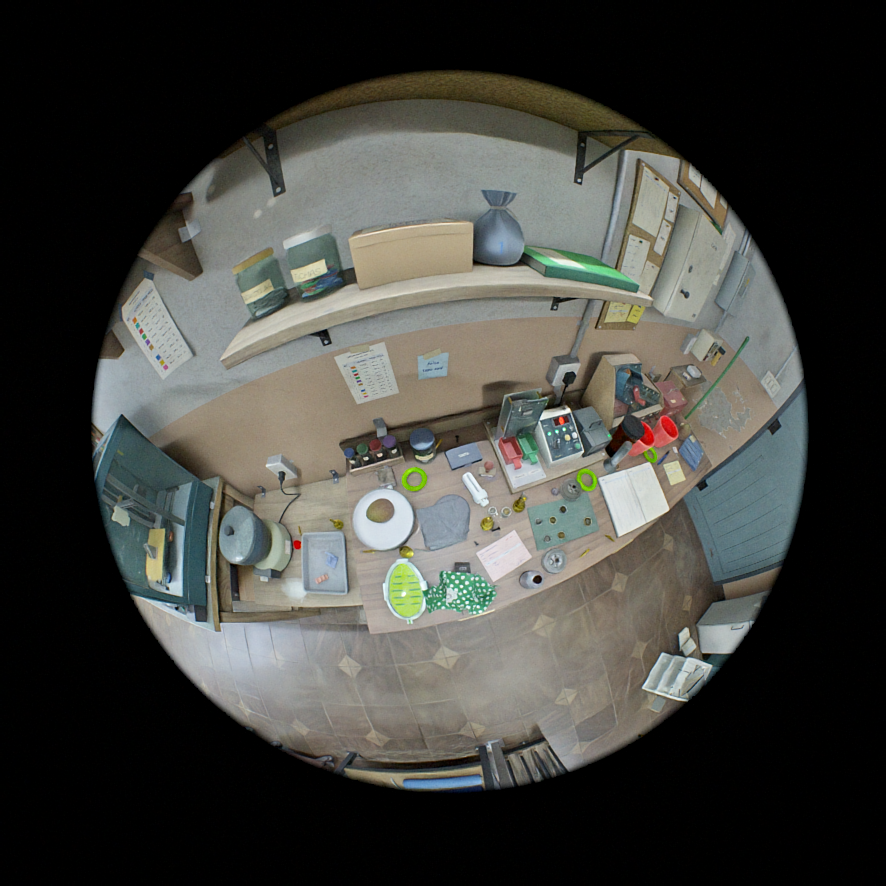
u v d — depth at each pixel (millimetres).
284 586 584
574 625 915
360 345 466
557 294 265
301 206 201
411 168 205
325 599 580
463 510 611
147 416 296
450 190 251
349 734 458
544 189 255
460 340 531
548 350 623
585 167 190
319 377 496
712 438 954
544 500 622
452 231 212
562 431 654
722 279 396
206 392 379
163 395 300
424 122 132
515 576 507
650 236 311
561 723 494
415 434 646
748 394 596
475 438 747
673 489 591
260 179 125
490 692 718
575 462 666
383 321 439
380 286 245
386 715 604
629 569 1054
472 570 523
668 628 714
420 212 277
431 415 728
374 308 230
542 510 602
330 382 519
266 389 461
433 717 615
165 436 385
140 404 257
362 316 233
